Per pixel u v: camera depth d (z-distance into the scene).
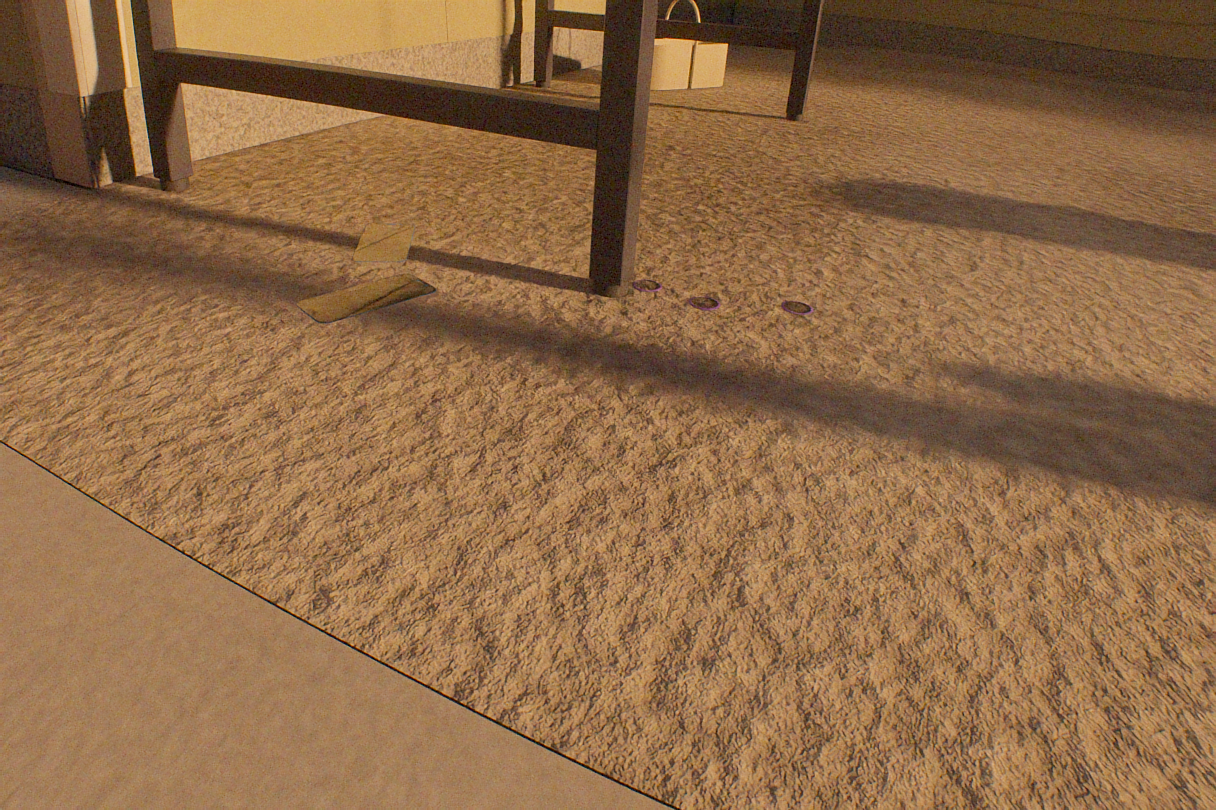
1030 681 0.431
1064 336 0.870
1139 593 0.498
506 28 2.182
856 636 0.462
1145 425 0.697
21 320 0.768
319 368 0.717
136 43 1.095
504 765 0.375
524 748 0.384
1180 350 0.852
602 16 2.109
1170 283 1.053
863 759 0.385
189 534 0.509
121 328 0.767
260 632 0.439
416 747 0.380
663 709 0.410
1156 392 0.757
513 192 1.274
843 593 0.494
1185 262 1.143
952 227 1.224
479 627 0.455
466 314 0.838
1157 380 0.781
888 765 0.381
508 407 0.672
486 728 0.393
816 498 0.582
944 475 0.616
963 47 3.856
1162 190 1.572
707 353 0.785
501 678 0.423
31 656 0.408
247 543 0.506
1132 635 0.465
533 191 1.286
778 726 0.403
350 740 0.381
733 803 0.362
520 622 0.460
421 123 1.722
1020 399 0.734
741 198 1.312
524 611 0.468
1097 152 1.890
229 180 1.246
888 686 0.428
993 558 0.528
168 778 0.352
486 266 0.969
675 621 0.467
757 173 1.474
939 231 1.201
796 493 0.586
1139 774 0.386
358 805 0.349
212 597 0.460
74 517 0.511
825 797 0.365
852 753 0.388
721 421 0.671
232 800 0.345
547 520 0.542
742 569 0.510
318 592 0.472
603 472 0.595
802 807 0.360
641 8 0.762
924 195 1.390
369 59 1.704
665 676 0.430
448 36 1.941
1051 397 0.740
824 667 0.440
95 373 0.685
